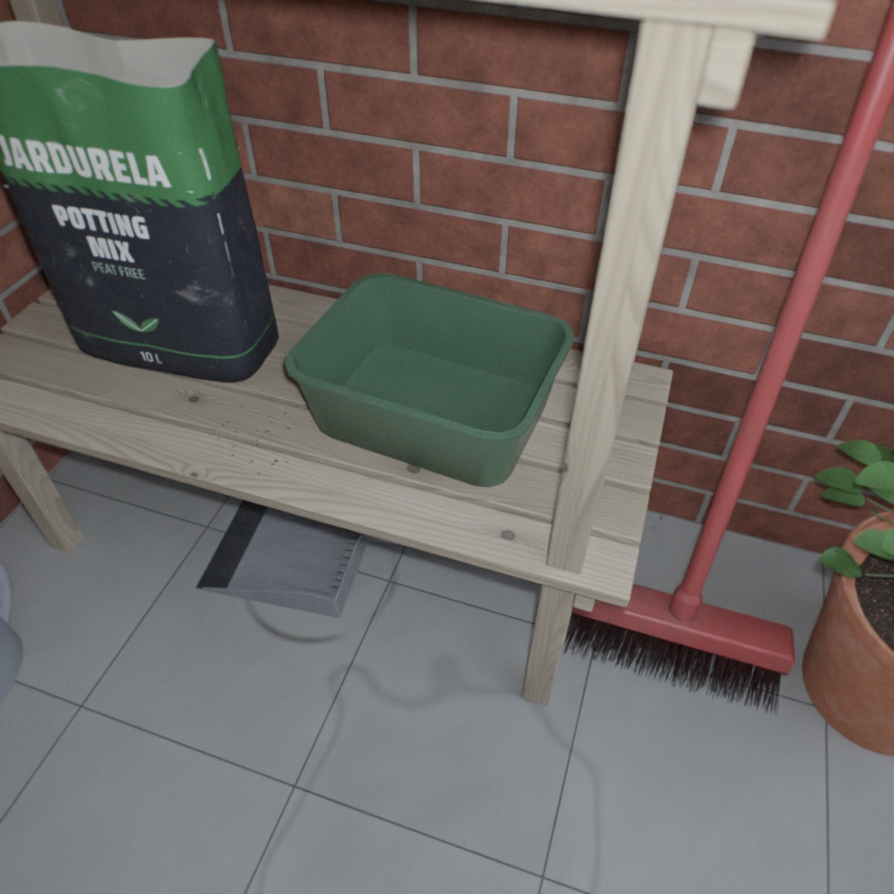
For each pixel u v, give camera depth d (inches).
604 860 31.46
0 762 33.95
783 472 39.31
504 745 34.86
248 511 44.32
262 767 34.00
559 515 25.58
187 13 31.95
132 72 29.08
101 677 36.97
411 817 32.58
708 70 14.39
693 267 32.75
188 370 34.47
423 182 34.10
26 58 29.41
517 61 29.00
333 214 36.98
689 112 15.13
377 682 36.98
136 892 30.35
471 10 28.22
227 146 28.69
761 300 32.80
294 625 39.15
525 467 31.42
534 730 35.38
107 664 37.46
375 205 35.82
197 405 33.84
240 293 31.88
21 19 31.99
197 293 30.91
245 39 31.95
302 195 36.77
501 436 27.19
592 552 28.39
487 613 39.82
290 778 33.67
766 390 27.32
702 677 36.37
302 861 31.28
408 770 34.00
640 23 26.69
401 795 33.22
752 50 26.14
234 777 33.66
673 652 36.06
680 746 34.92
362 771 33.94
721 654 34.41
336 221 37.23
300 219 37.86
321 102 32.91
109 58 28.84
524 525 29.26
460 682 37.05
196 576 41.23
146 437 32.37
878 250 29.61
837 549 29.82
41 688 36.50
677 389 37.73
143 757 34.24
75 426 32.79
